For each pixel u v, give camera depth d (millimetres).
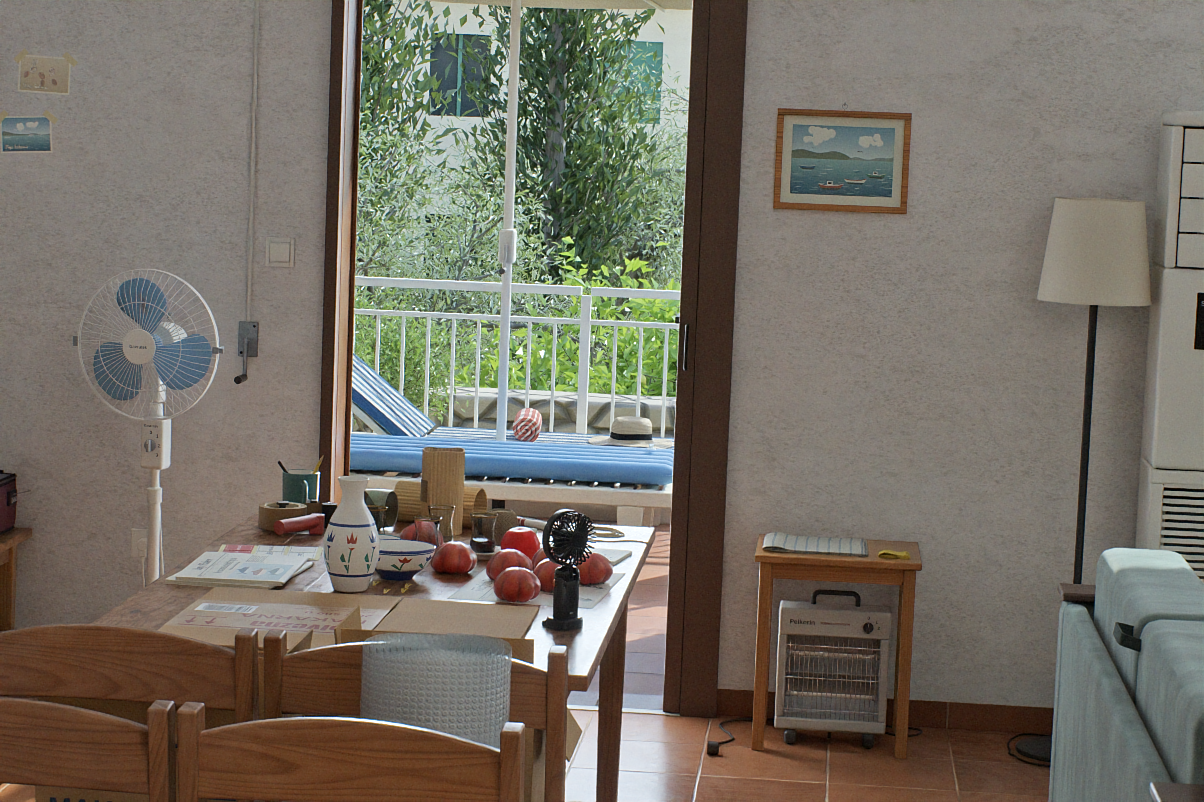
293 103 7365
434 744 3251
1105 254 6864
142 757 3309
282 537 5613
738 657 7409
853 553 7000
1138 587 5476
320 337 7425
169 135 7406
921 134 7215
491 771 3262
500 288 10874
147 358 7084
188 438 7490
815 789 6642
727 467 7357
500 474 9614
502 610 4850
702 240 7249
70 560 7558
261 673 3963
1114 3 7133
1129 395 7235
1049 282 6946
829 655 7133
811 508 7347
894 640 7364
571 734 4096
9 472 7548
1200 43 7122
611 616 4880
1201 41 7122
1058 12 7149
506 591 4965
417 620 4713
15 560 7496
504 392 10153
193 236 7429
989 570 7319
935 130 7211
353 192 7517
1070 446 7264
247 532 5660
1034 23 7157
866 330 7283
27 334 7502
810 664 7180
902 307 7268
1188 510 6937
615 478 9576
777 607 7384
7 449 7541
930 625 7350
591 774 6704
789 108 7226
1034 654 7332
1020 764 6984
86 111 7421
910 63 7199
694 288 7272
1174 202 6857
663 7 10834
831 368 7303
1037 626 7323
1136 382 7230
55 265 7474
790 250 7280
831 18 7206
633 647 8315
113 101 7411
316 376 7438
